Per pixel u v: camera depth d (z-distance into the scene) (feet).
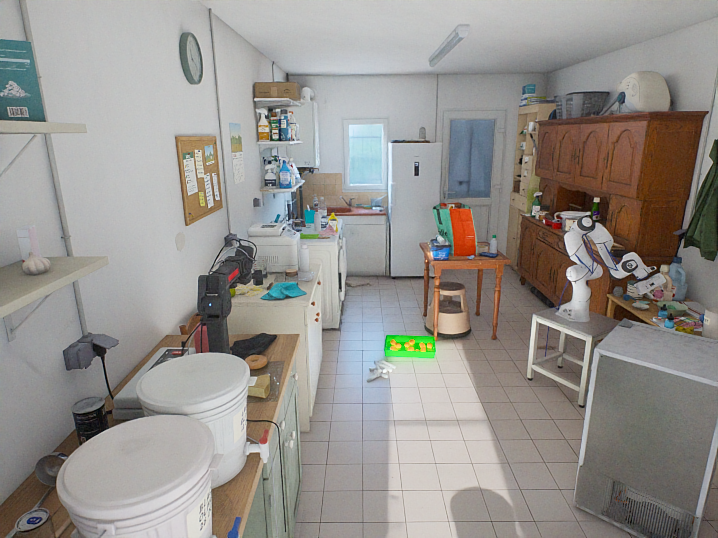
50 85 4.426
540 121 16.598
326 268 13.792
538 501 7.583
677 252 11.431
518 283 18.631
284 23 10.304
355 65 16.600
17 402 3.967
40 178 4.277
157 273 6.696
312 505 7.552
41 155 4.293
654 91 11.266
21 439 4.009
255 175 12.923
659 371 6.168
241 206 11.393
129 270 5.893
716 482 7.951
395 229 18.721
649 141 10.658
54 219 4.466
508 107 19.596
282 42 12.388
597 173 12.867
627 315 11.872
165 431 3.198
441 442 9.062
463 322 13.666
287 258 10.294
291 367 6.086
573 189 14.711
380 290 17.975
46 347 4.336
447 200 20.604
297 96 12.955
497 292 13.110
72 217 4.744
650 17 10.131
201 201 8.423
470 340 13.530
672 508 6.409
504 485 7.936
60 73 4.575
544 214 16.134
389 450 8.849
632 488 6.728
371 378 11.349
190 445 3.050
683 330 9.060
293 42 12.404
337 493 7.800
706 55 10.445
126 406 4.769
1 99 3.400
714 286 10.272
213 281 4.536
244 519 3.642
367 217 18.977
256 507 4.994
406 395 10.711
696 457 6.079
